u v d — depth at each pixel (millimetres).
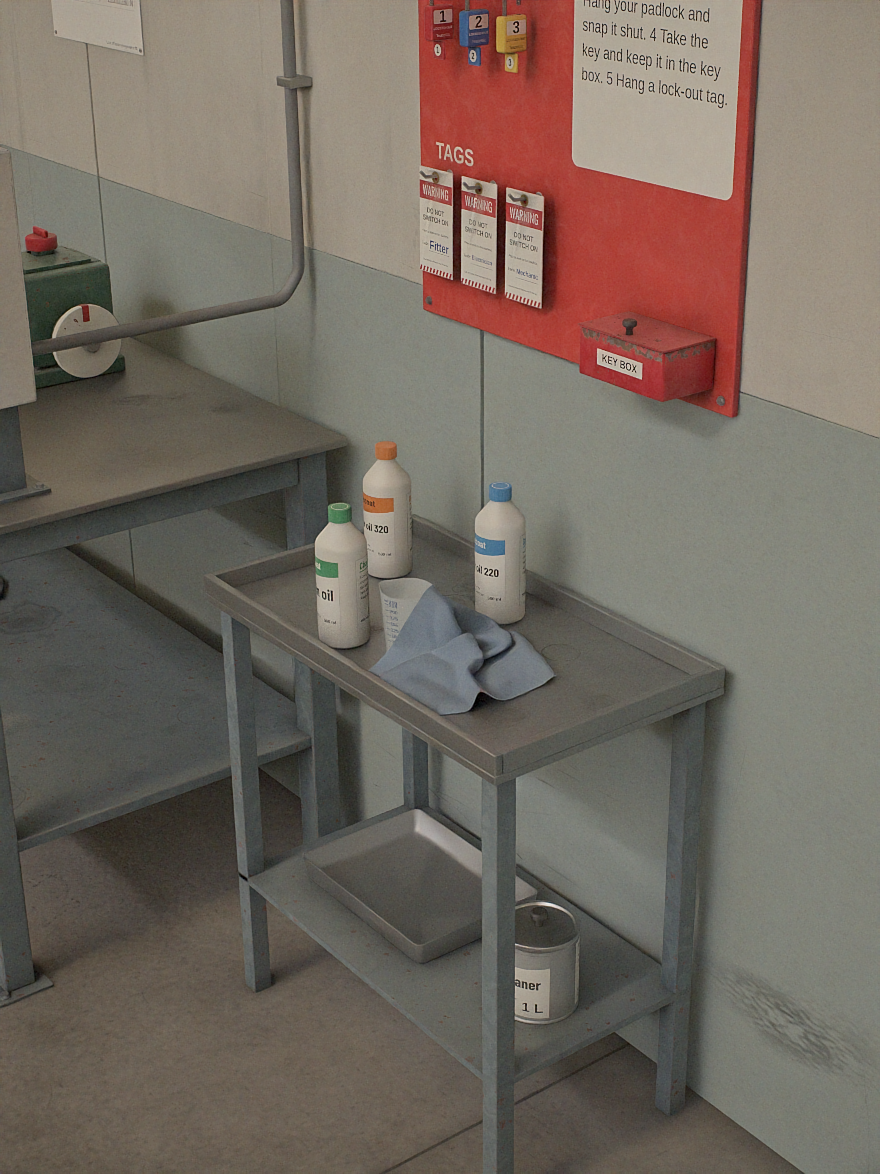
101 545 3796
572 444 2448
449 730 2146
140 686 3217
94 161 3370
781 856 2322
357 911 2633
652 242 2201
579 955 2553
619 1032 2719
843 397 2037
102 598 3562
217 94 2955
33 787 2901
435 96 2471
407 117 2557
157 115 3133
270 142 2863
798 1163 2455
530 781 2737
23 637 3406
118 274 3410
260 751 2998
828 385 2051
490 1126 2341
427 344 2660
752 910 2396
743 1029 2476
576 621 2475
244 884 2758
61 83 3396
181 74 3032
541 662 2332
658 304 2221
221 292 3112
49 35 3385
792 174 2013
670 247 2178
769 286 2084
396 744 3029
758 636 2250
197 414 2957
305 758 3077
